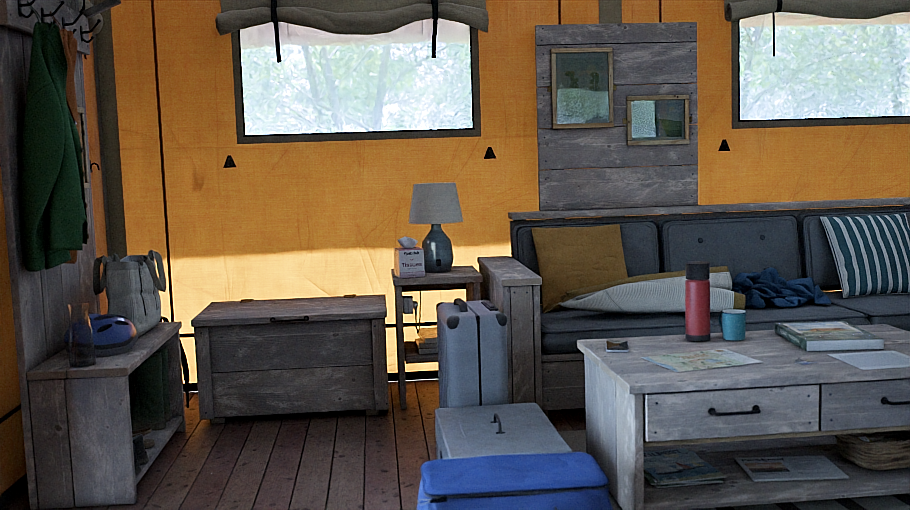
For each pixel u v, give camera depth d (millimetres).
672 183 4325
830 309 3800
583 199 4295
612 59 4224
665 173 4317
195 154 4256
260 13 4126
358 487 3021
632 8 4363
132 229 4266
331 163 4315
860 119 4515
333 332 3804
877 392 2589
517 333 3544
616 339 3127
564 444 2745
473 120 4349
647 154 4300
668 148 4305
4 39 2789
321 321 3795
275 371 3799
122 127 4214
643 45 4246
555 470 2408
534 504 2284
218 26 4108
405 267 3891
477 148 4367
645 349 2951
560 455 2509
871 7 4357
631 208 4273
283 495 2968
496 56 4331
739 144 4475
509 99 4357
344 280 4382
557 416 3761
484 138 4365
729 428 2561
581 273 3950
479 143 4365
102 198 4177
